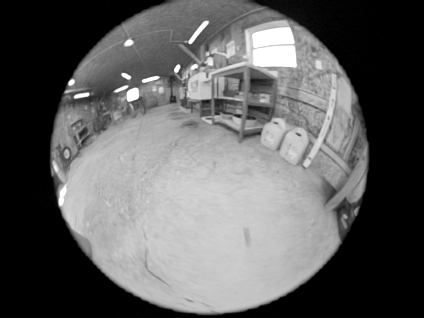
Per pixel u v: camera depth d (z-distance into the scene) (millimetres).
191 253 273
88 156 910
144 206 453
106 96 3506
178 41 1309
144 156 881
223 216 437
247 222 395
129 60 1330
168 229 364
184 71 4266
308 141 635
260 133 1324
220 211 462
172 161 814
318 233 162
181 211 459
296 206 398
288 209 401
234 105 1774
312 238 166
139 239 276
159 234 332
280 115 1037
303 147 569
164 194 542
